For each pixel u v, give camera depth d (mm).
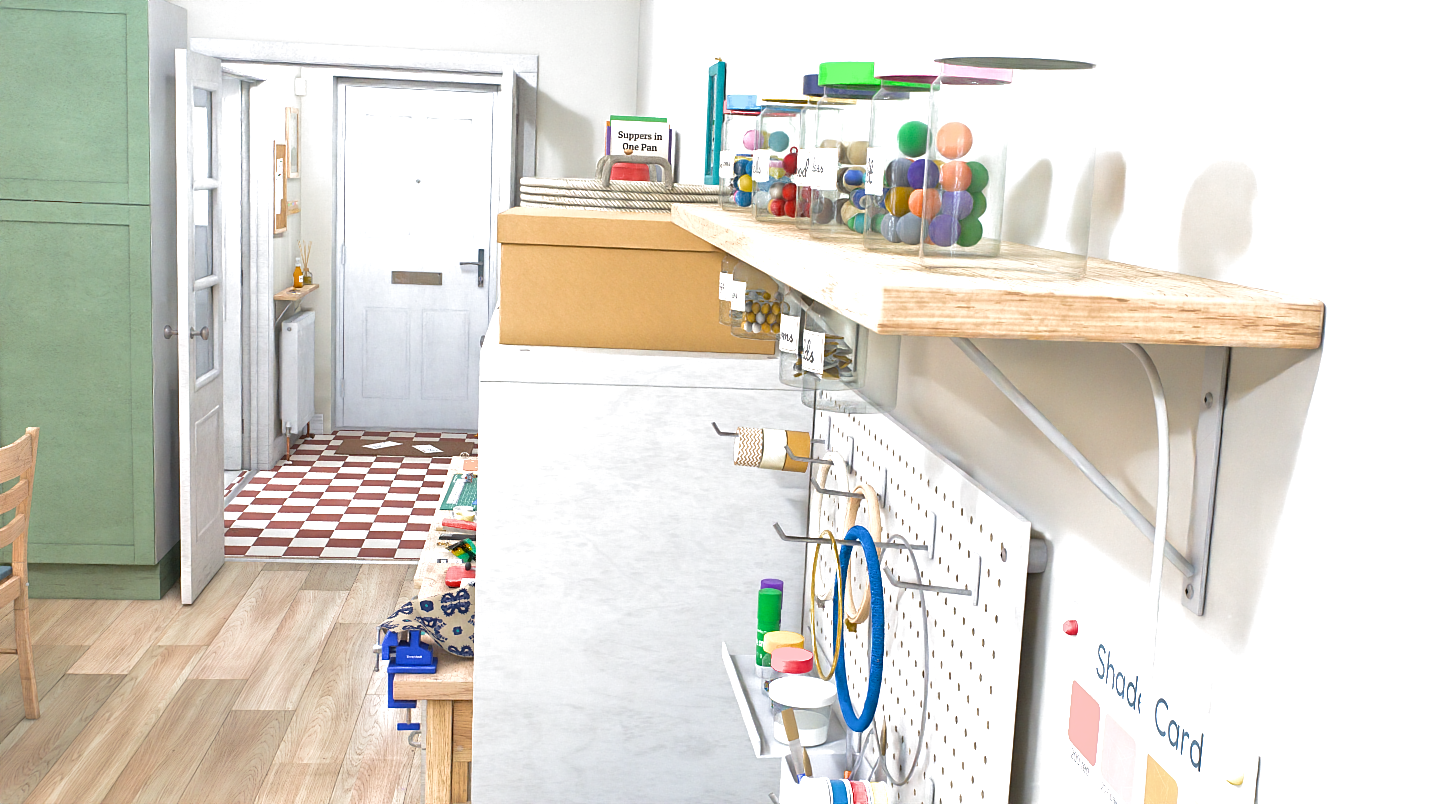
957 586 1131
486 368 1731
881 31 1564
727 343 1810
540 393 1742
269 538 6522
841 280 711
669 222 1778
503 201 5406
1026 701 1045
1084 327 645
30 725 4339
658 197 2104
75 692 4614
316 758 4203
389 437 8931
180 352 5370
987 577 1056
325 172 8693
